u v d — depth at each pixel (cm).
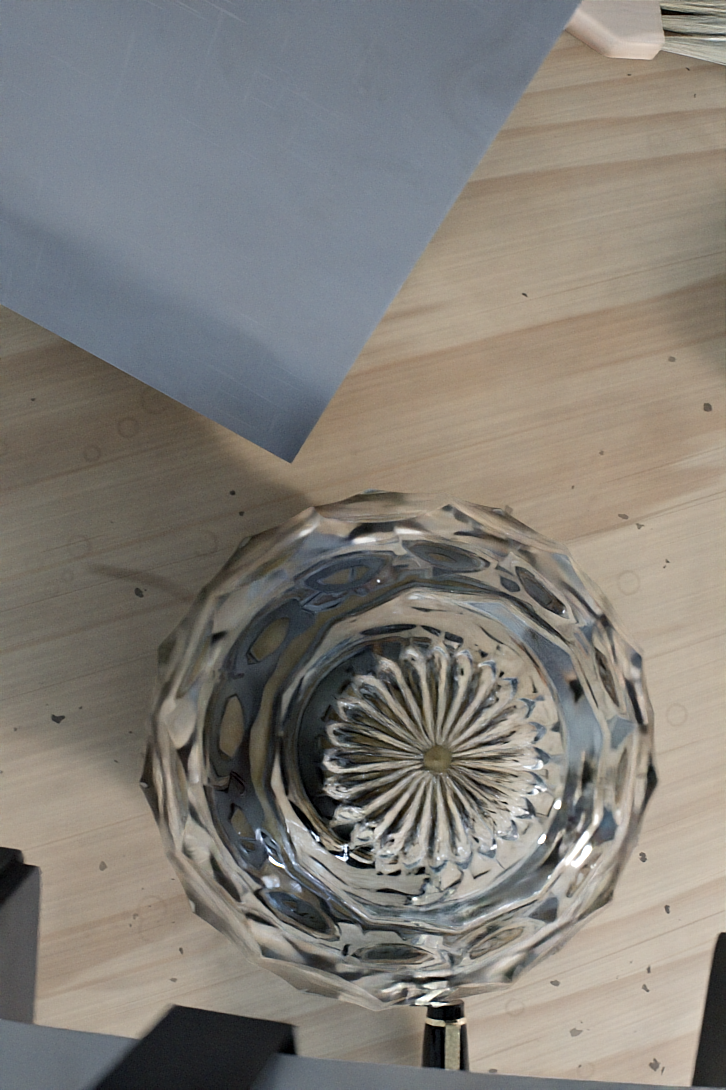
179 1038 5.5
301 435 28.0
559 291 32.9
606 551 32.5
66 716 30.2
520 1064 30.9
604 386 32.9
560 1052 31.1
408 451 32.0
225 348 26.6
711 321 33.5
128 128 22.6
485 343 32.5
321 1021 30.4
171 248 24.7
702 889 32.0
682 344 33.3
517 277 32.8
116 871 30.0
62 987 29.6
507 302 32.7
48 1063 5.3
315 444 31.7
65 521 30.6
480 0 17.9
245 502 31.3
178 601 30.8
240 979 30.2
